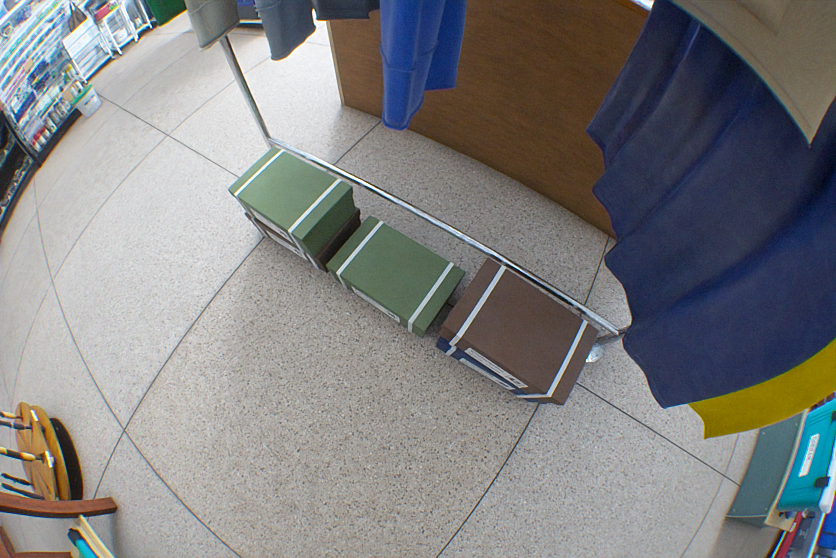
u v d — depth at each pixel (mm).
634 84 347
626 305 861
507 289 653
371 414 767
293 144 1133
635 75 334
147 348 829
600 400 756
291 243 836
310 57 1413
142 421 737
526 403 766
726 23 56
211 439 731
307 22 192
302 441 739
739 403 207
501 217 985
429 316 750
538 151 880
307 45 1480
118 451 688
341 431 750
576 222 978
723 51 131
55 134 1370
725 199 196
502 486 685
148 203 1059
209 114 1260
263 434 743
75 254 984
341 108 1211
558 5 466
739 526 402
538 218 984
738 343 169
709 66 167
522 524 638
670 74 260
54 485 416
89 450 670
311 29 202
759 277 140
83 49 1481
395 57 147
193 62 1547
